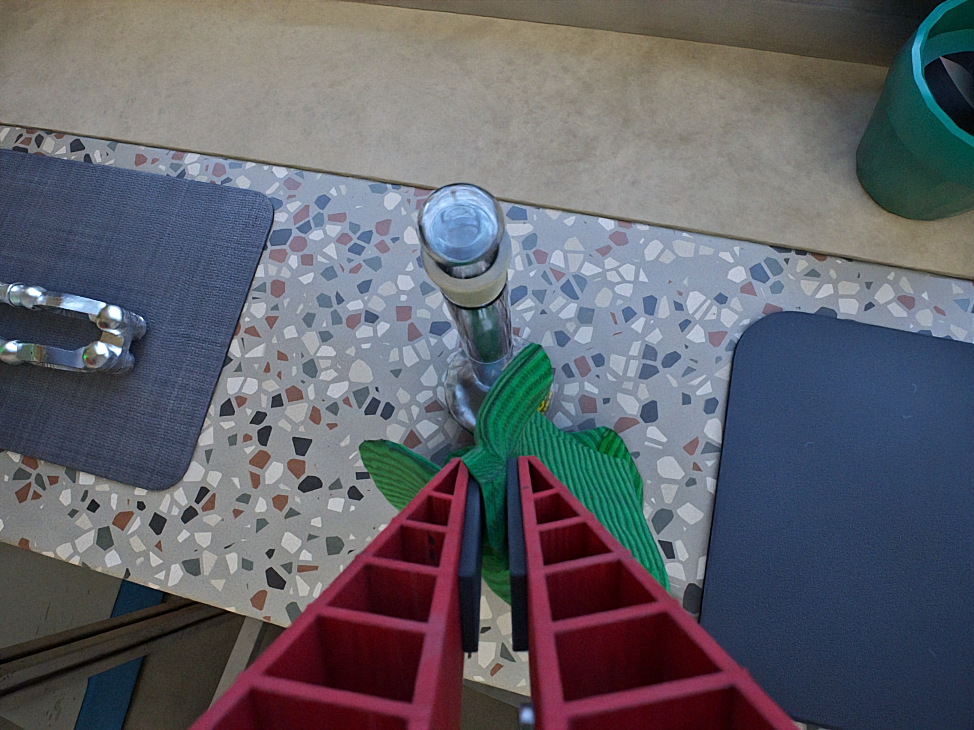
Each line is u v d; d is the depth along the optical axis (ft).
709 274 0.855
